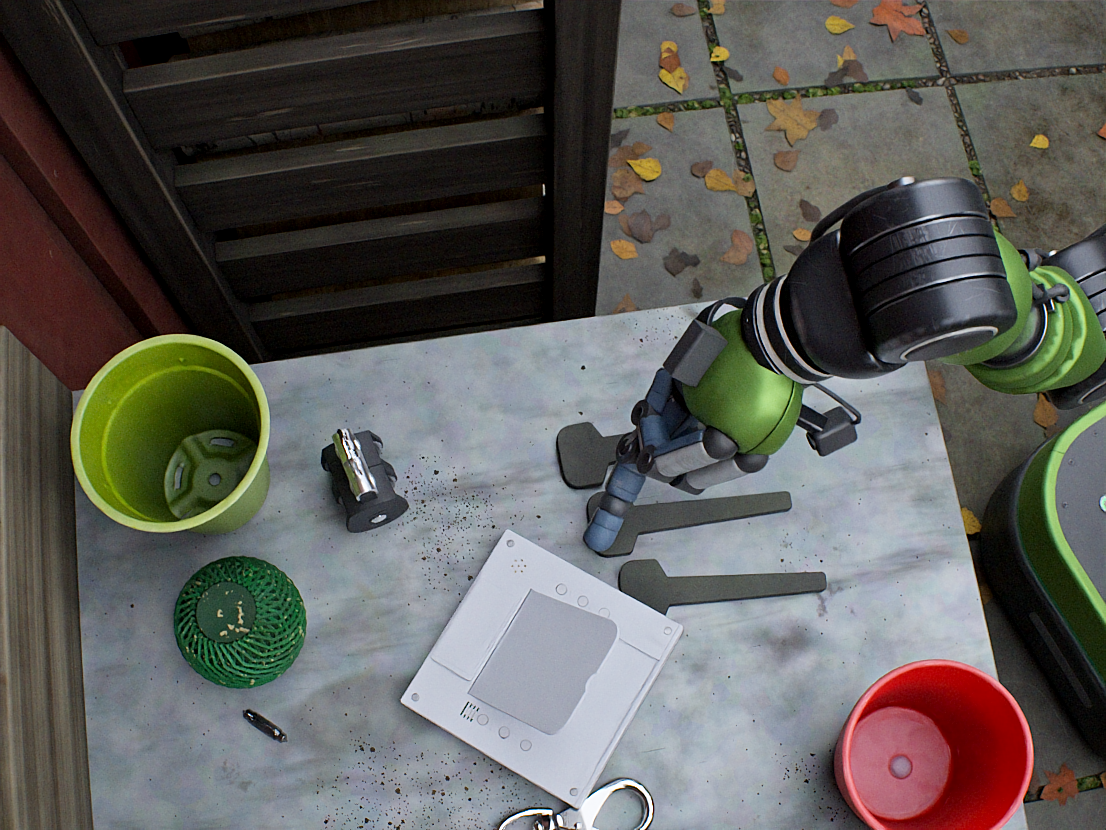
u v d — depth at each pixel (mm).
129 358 710
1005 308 553
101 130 916
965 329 556
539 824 721
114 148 943
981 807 667
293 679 761
